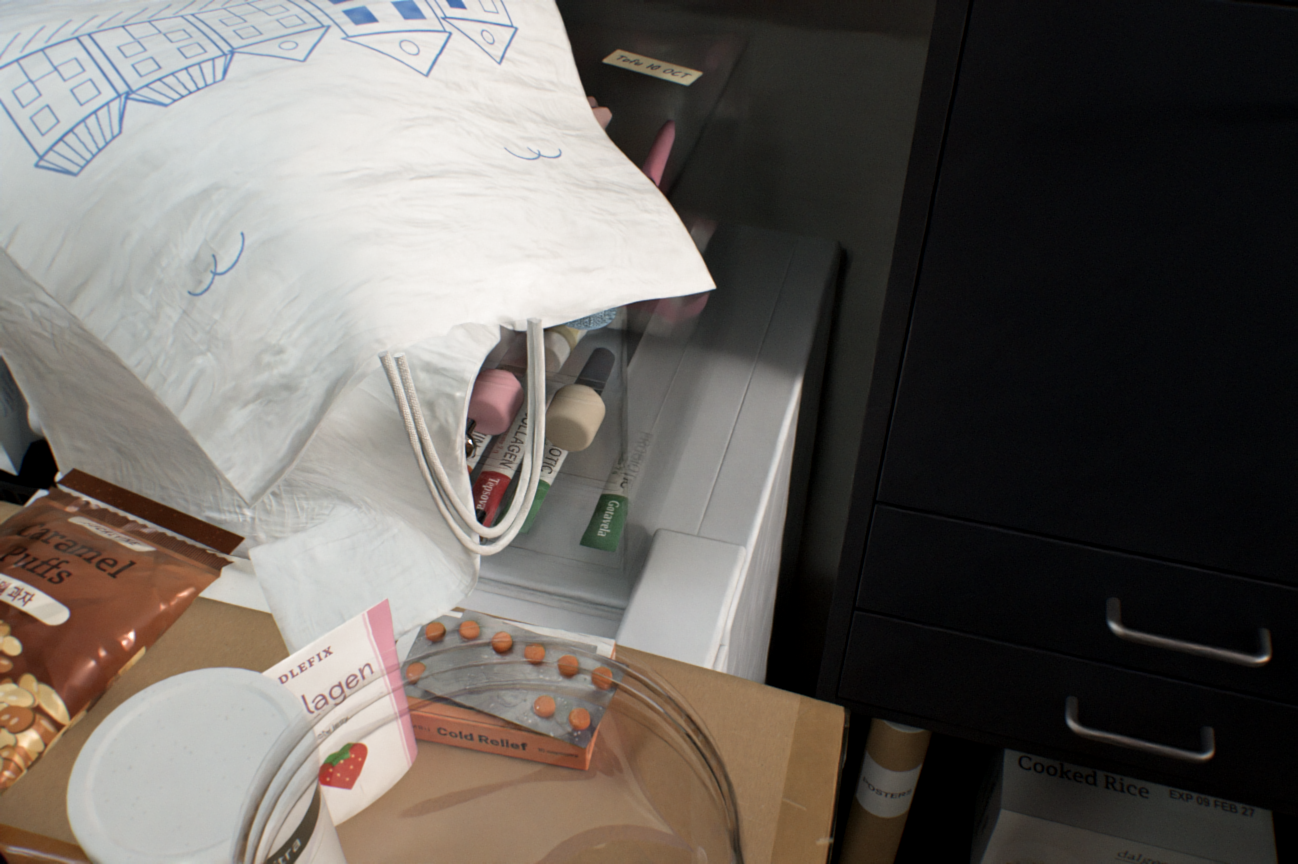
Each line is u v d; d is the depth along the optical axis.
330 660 0.492
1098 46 0.665
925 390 0.853
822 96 1.028
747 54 1.022
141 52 0.536
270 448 0.509
